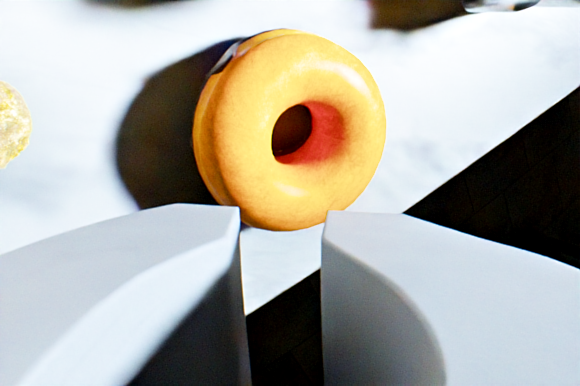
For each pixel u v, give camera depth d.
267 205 0.207
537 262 0.057
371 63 0.302
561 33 0.450
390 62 0.313
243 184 0.198
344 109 0.237
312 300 1.174
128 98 0.193
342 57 0.236
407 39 0.322
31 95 0.160
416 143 0.332
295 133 0.264
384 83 0.310
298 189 0.222
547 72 0.437
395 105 0.317
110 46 0.186
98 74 0.182
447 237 0.069
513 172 1.778
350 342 0.053
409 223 0.077
